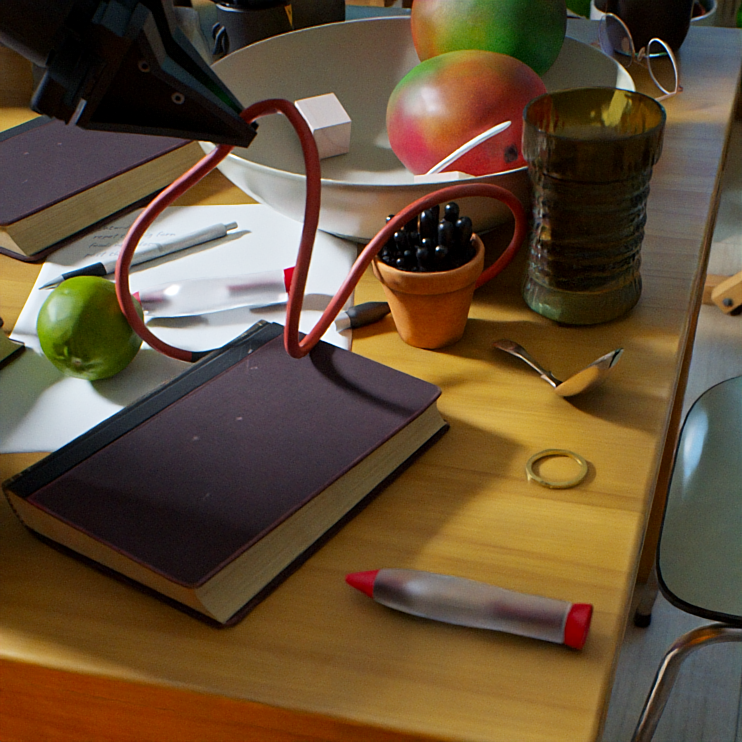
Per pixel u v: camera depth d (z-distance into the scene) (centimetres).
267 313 66.9
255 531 48.9
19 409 60.5
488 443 57.5
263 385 56.7
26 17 47.8
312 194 50.3
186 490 50.9
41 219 72.2
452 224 59.6
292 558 51.1
